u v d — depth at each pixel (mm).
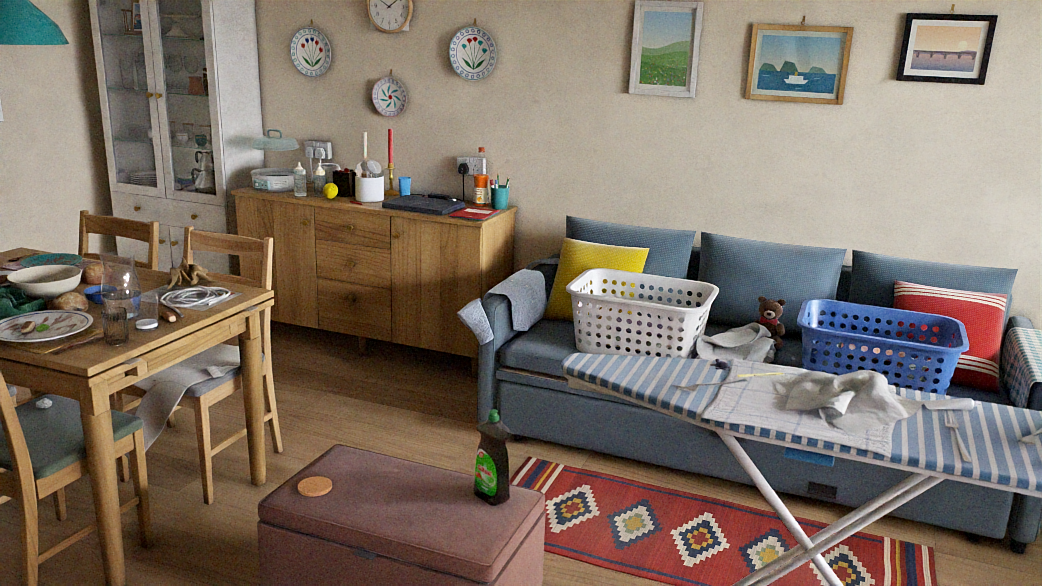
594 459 3550
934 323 3267
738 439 3223
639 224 4145
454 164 4417
